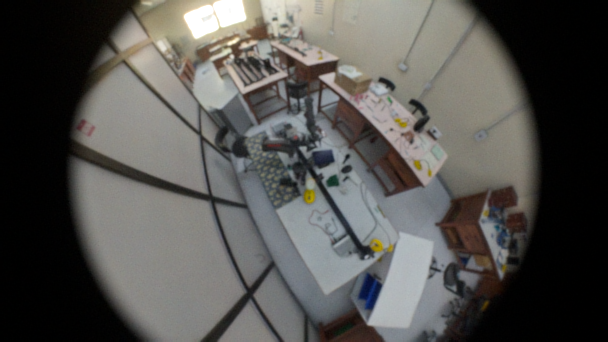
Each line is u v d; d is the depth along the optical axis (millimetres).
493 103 689
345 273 872
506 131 640
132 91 458
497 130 758
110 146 290
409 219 1787
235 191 1850
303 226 1043
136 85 495
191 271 498
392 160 1490
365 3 1318
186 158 997
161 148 699
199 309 374
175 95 1083
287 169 1251
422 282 889
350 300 1356
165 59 915
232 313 508
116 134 332
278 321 802
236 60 1988
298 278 1529
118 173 315
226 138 2519
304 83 1847
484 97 772
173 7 1985
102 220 182
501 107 608
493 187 985
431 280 1308
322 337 939
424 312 1077
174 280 370
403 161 1329
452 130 1440
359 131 1829
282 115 2713
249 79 1869
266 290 1034
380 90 1695
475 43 525
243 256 1100
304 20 2801
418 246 1066
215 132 2118
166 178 664
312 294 1425
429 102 1608
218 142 1365
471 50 620
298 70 2611
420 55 1282
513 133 554
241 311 594
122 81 360
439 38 877
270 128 1461
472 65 716
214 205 1100
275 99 2956
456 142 1447
